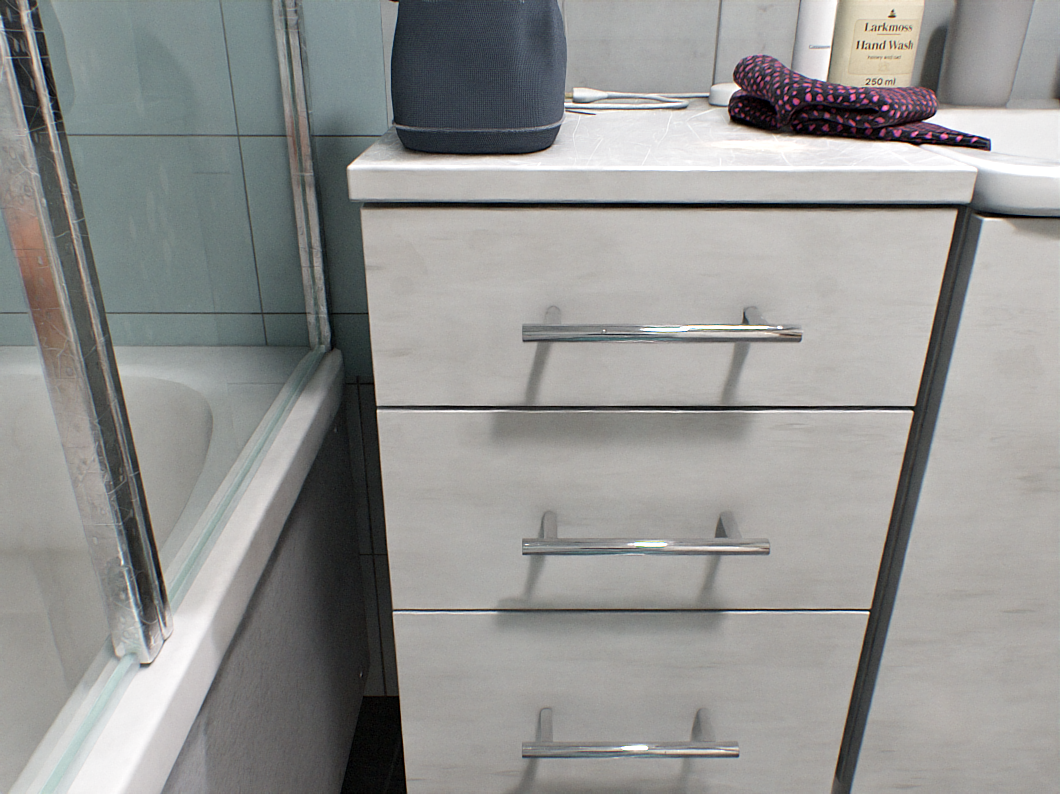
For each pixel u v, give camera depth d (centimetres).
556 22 55.2
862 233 52.2
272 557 73.2
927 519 60.9
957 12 80.6
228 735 62.3
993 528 61.2
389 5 85.5
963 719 69.1
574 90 81.7
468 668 66.8
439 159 52.2
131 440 48.1
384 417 57.4
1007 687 67.7
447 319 54.5
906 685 67.5
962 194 50.8
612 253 52.7
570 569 62.8
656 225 51.9
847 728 72.9
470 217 51.7
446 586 63.4
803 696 68.2
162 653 52.4
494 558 62.4
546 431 57.9
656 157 53.2
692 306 54.2
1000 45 79.3
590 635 65.5
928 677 67.2
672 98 87.7
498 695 68.0
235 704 63.8
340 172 91.6
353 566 108.2
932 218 51.8
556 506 60.5
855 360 55.8
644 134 62.8
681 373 56.1
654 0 85.4
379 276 53.2
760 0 85.4
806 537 61.7
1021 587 63.5
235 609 60.3
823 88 60.7
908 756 70.8
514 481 59.6
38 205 39.3
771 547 62.1
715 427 57.9
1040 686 67.6
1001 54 79.6
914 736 69.9
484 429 57.8
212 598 57.3
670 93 89.1
